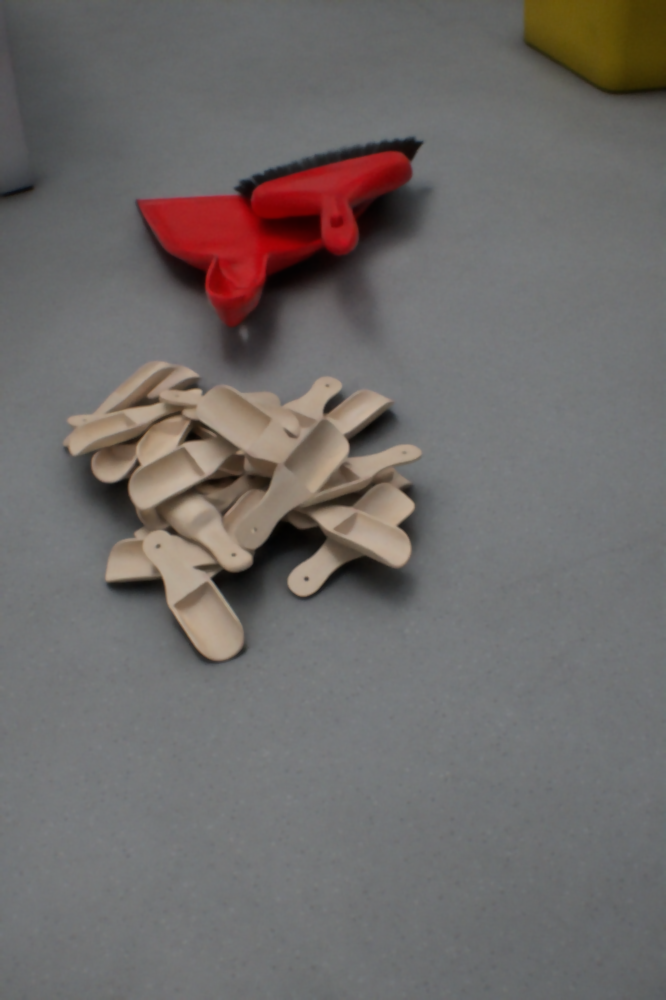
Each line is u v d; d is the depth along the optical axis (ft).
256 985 1.564
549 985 1.547
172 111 4.067
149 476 2.225
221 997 1.549
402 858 1.728
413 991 1.551
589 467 2.430
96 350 2.826
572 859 1.712
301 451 2.201
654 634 2.063
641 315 2.894
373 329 2.857
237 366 2.749
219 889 1.691
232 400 2.248
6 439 2.561
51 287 3.082
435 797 1.813
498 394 2.636
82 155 3.789
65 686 2.006
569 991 1.537
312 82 4.250
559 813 1.779
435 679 2.003
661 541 2.251
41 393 2.694
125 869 1.718
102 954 1.601
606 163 3.630
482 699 1.965
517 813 1.783
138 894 1.683
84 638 2.093
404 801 1.810
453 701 1.964
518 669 2.013
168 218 3.338
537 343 2.797
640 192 3.461
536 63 4.412
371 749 1.891
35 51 4.793
